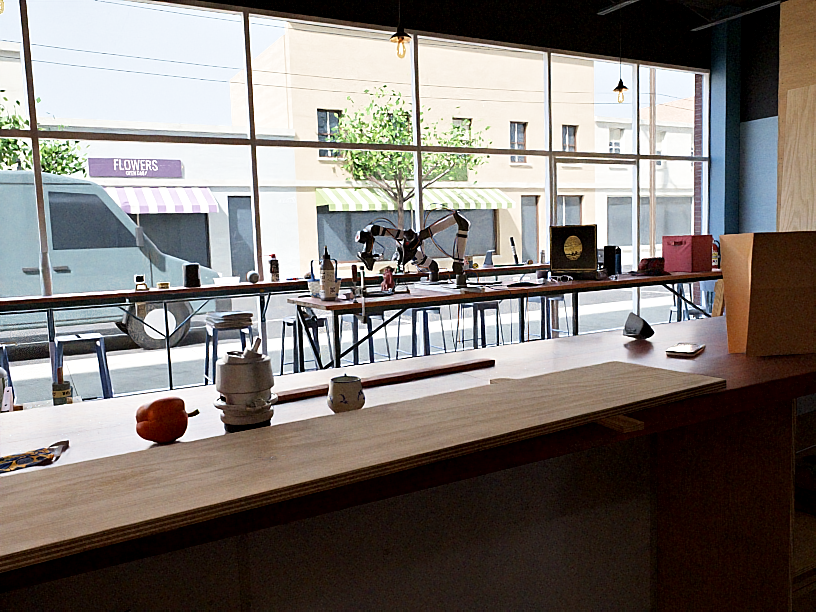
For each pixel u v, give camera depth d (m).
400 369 1.671
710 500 1.830
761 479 1.694
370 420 1.101
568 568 1.839
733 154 8.783
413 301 3.847
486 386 1.317
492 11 7.071
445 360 1.770
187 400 1.420
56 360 5.124
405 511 1.572
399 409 1.165
